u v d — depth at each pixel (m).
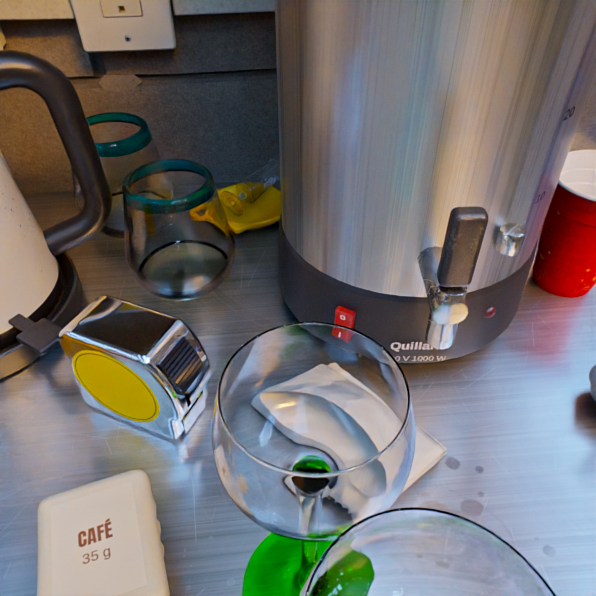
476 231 0.277
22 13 0.504
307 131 0.336
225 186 0.647
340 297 0.392
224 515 0.349
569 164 0.467
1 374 0.431
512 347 0.450
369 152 0.313
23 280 0.429
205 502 0.355
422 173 0.311
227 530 0.342
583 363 0.436
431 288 0.320
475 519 0.344
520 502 0.352
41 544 0.271
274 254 0.548
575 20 0.268
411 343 0.398
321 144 0.331
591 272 0.467
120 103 0.588
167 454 0.382
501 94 0.281
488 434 0.389
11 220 0.414
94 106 0.588
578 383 0.421
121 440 0.391
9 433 0.398
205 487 0.363
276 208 0.592
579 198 0.422
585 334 0.459
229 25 0.545
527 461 0.373
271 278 0.520
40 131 0.600
